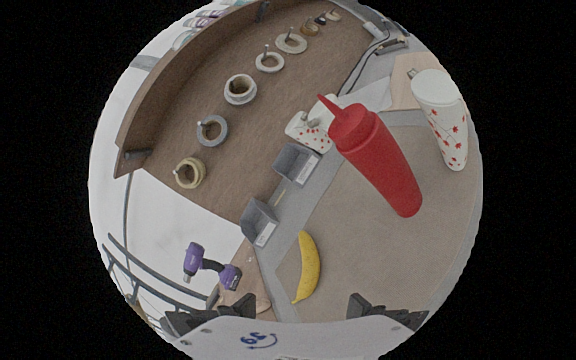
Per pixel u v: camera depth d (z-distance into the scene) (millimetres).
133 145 332
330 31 542
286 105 616
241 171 633
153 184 840
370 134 112
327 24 518
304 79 603
